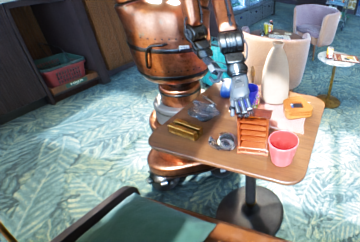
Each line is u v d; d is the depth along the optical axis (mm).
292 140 858
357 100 2863
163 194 1505
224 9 705
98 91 2386
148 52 1016
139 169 1644
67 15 2135
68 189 1458
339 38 5134
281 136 864
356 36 5460
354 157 2008
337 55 2500
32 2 1832
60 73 2143
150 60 1040
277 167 832
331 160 1946
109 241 722
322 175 1798
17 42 1787
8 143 1699
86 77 2323
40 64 2164
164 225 784
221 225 931
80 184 1496
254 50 2100
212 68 738
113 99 2301
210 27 4161
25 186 1440
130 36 1005
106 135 1882
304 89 2941
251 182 1273
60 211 1340
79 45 2289
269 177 791
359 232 1444
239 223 1379
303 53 2206
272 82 1092
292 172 821
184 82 1162
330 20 3488
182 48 1050
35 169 1549
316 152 2006
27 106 1984
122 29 2591
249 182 1271
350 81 3304
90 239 728
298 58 2192
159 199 1472
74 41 2277
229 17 695
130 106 2238
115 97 2333
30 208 1333
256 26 5172
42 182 1477
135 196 902
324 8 3898
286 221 1450
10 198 1364
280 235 1373
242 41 698
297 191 1648
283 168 832
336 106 2660
